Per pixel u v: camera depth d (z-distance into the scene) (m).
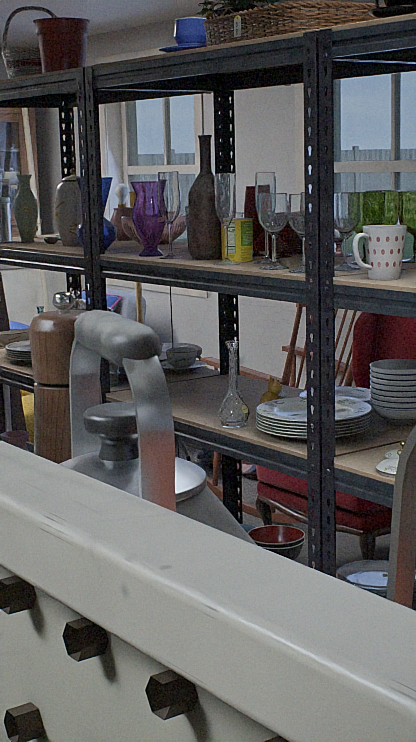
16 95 3.326
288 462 2.510
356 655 0.120
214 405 2.967
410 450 0.393
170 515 0.170
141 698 0.182
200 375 3.386
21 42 7.048
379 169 5.112
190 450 6.355
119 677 0.187
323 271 2.331
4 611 0.209
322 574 0.144
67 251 3.228
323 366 2.367
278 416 2.568
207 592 0.139
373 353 4.734
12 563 0.181
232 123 3.256
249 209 3.039
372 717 0.115
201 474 0.574
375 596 0.137
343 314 4.878
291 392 3.107
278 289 2.464
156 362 0.527
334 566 2.420
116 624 0.156
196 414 2.868
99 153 3.053
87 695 0.197
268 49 2.387
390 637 0.125
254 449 2.600
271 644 0.128
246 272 2.544
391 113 5.010
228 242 2.748
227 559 0.150
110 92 3.761
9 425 4.498
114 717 0.190
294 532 3.224
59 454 0.766
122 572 0.153
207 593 0.139
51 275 7.057
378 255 2.255
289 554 3.117
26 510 0.176
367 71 2.795
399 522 0.400
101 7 5.555
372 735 0.115
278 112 5.471
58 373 0.758
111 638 0.187
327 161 2.280
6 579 0.209
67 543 0.165
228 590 0.140
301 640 0.125
